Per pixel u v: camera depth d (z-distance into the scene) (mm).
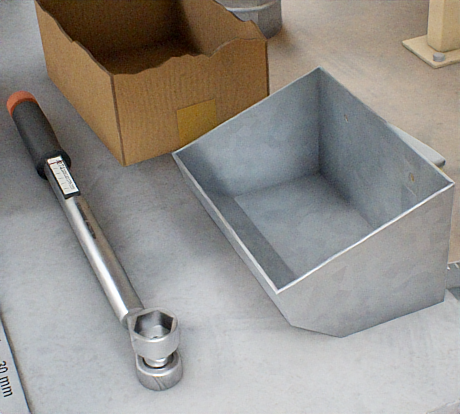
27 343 872
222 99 1114
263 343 853
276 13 2000
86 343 867
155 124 1089
